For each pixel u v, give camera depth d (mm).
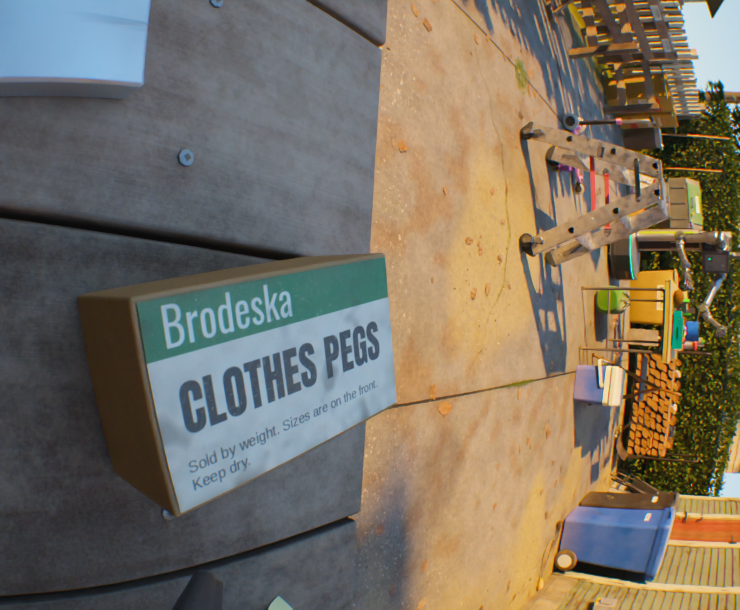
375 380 217
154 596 180
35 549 139
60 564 147
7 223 138
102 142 164
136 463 151
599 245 2671
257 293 165
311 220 254
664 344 3115
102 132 164
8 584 125
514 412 2585
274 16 225
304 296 182
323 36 254
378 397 219
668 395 5184
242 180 219
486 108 2235
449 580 2123
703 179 5465
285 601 243
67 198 155
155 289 145
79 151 157
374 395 217
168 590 187
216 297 152
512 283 2487
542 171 2854
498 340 2370
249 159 221
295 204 245
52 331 153
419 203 1790
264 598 232
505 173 2403
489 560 2485
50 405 152
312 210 254
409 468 1798
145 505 182
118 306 135
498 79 2357
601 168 2672
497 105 2337
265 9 220
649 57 4064
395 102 1661
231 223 215
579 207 3538
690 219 4909
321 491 265
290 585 247
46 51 124
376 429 1631
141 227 183
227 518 215
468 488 2198
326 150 261
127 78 152
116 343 141
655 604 2775
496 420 2399
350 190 277
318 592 264
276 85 231
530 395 2770
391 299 1673
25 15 114
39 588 136
